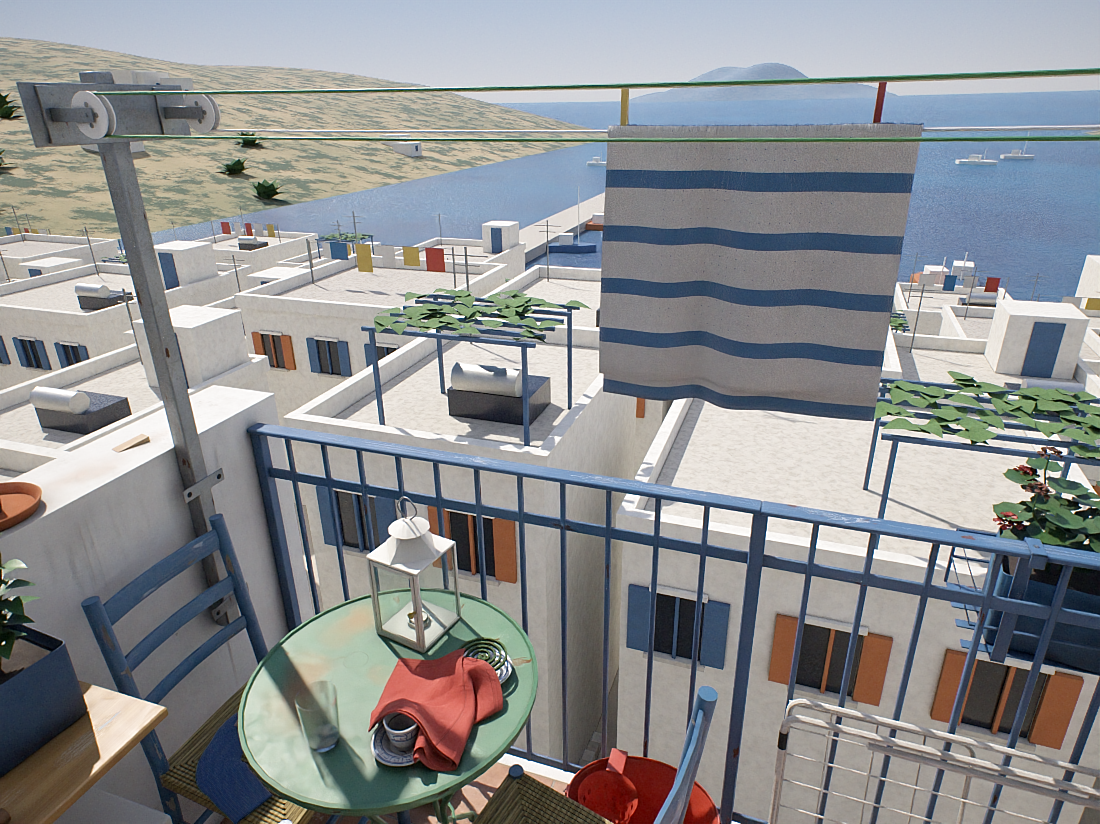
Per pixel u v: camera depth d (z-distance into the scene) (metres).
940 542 1.342
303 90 1.078
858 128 1.058
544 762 1.965
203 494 1.680
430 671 1.428
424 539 1.467
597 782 1.755
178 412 1.585
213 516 1.683
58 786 1.123
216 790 1.505
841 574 1.455
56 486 1.475
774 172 1.113
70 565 1.433
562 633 1.764
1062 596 1.322
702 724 1.151
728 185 1.153
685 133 1.140
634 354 1.300
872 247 1.110
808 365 1.219
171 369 1.551
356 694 1.385
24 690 1.147
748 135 1.112
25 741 1.162
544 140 0.986
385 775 1.219
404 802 1.168
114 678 1.455
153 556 1.619
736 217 1.160
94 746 1.189
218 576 1.759
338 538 1.903
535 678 1.408
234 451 1.814
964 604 1.492
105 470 1.535
